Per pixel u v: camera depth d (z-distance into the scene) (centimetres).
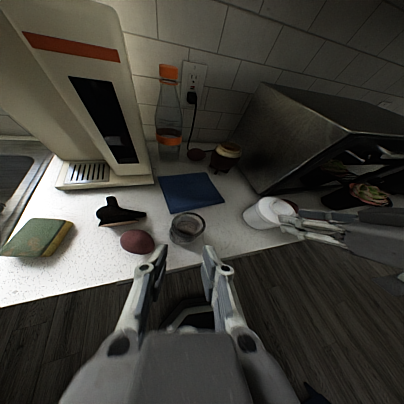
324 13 30.1
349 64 40.9
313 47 35.4
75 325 75.6
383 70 44.4
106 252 27.0
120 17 25.8
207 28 29.1
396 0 30.2
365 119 27.8
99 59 15.2
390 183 58.0
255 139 40.2
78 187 33.2
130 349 5.2
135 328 6.4
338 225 17.3
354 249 16.0
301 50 35.6
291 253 126.1
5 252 22.0
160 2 25.1
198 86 38.8
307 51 36.0
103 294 85.7
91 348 71.6
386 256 13.6
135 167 34.0
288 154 31.1
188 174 43.4
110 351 5.1
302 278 113.4
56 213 30.1
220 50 32.8
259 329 88.2
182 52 31.9
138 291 8.3
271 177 36.7
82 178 33.8
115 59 15.4
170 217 34.4
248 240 34.1
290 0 27.5
